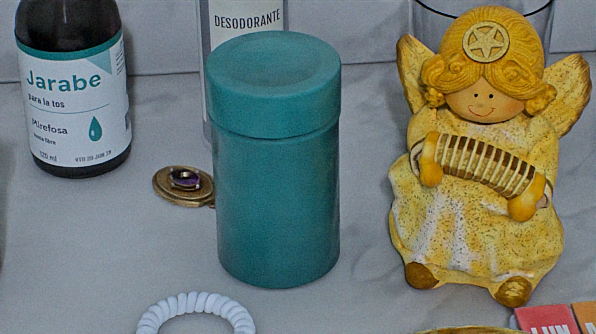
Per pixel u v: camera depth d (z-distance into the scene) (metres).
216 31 0.813
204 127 0.860
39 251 0.789
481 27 0.687
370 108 0.894
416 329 0.732
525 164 0.707
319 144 0.720
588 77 0.720
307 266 0.753
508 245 0.729
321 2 0.909
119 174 0.844
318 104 0.706
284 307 0.747
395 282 0.761
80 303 0.753
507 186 0.703
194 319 0.742
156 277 0.769
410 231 0.744
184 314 0.745
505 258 0.730
